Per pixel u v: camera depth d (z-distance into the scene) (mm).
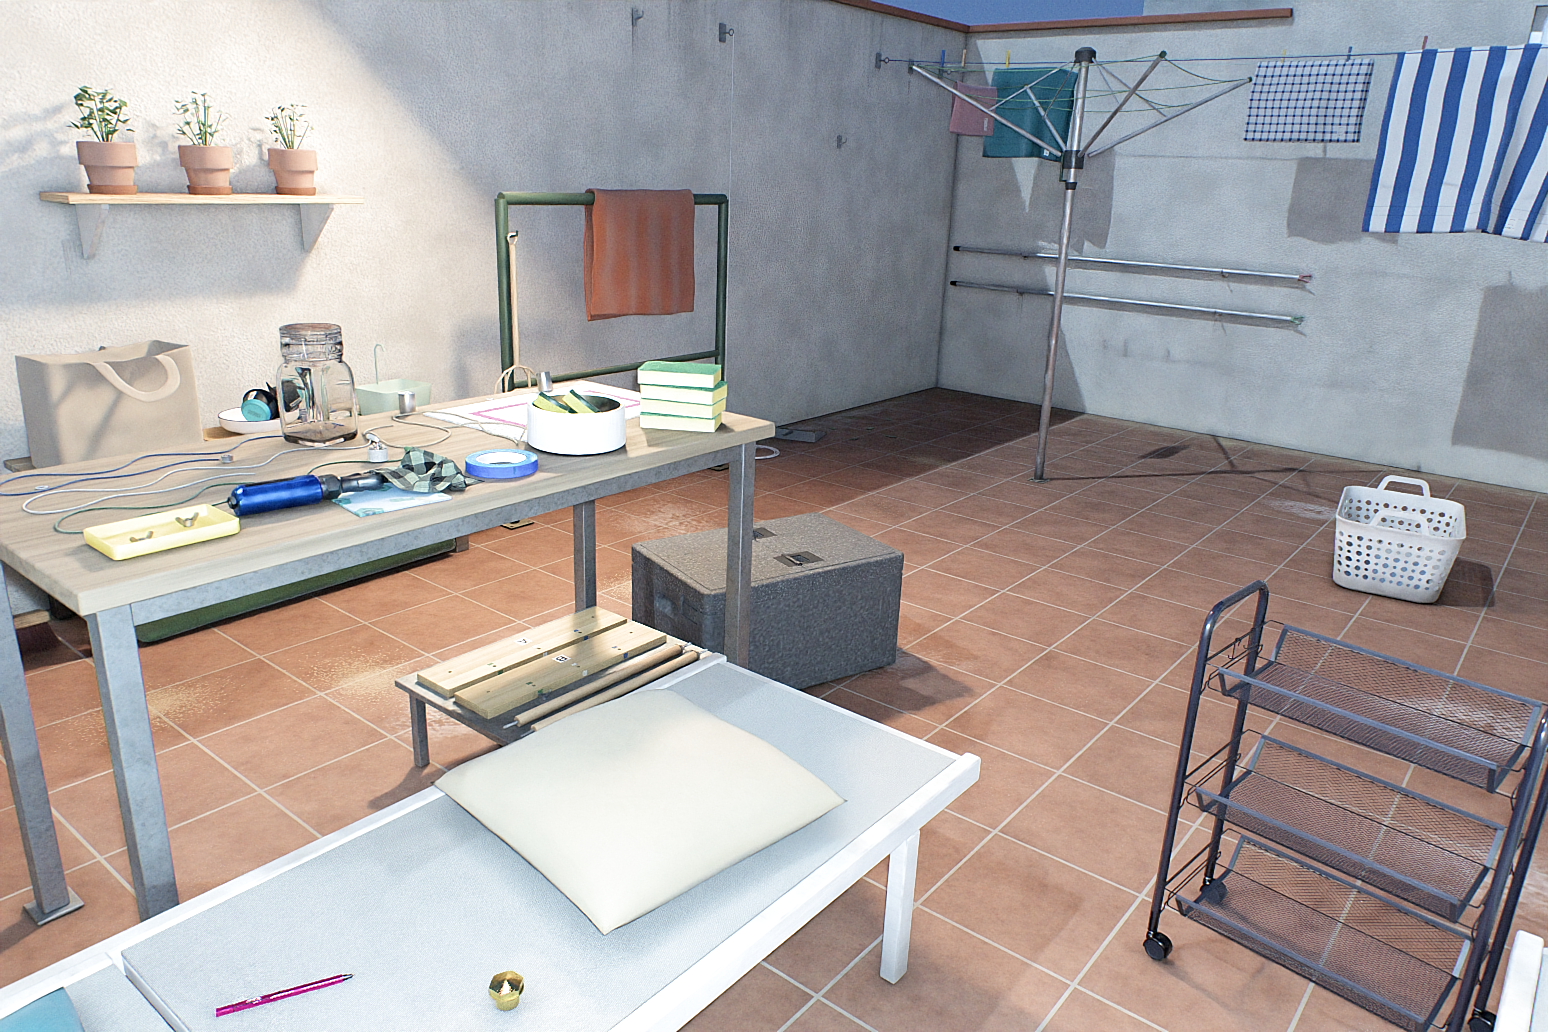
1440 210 4276
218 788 2191
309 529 1479
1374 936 1748
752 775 1531
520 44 3759
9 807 2102
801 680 2682
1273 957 1827
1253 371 5413
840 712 1953
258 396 3127
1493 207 4138
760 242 5003
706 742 1585
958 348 6442
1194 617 3246
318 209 3219
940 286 6366
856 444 5140
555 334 4176
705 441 2047
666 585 2609
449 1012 1225
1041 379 6148
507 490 1699
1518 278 4643
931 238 6166
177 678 2635
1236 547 3888
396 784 2229
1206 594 3432
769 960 1775
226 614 2937
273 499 1527
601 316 3974
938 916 1896
